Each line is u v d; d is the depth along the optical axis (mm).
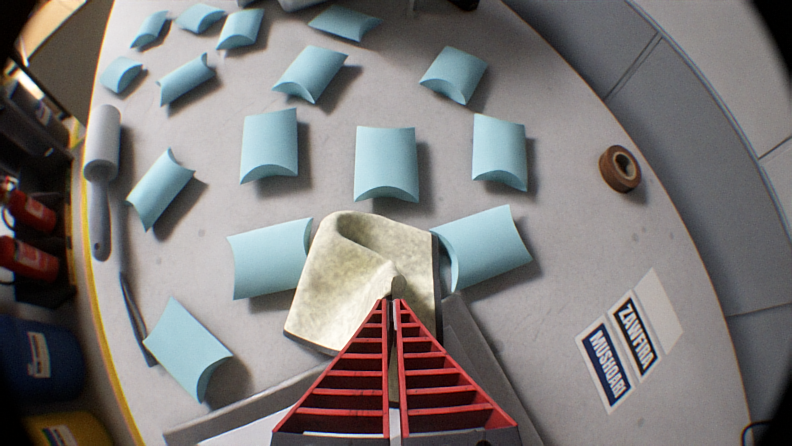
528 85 391
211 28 403
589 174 351
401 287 182
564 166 351
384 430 90
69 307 1013
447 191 328
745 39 159
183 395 241
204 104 349
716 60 209
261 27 403
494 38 421
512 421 90
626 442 246
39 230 940
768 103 166
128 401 228
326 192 319
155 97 352
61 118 1315
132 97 352
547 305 295
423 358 119
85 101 998
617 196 344
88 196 297
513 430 88
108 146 282
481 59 400
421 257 297
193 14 385
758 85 170
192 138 332
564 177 346
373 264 274
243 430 219
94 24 800
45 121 1056
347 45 393
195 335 245
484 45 412
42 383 637
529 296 297
